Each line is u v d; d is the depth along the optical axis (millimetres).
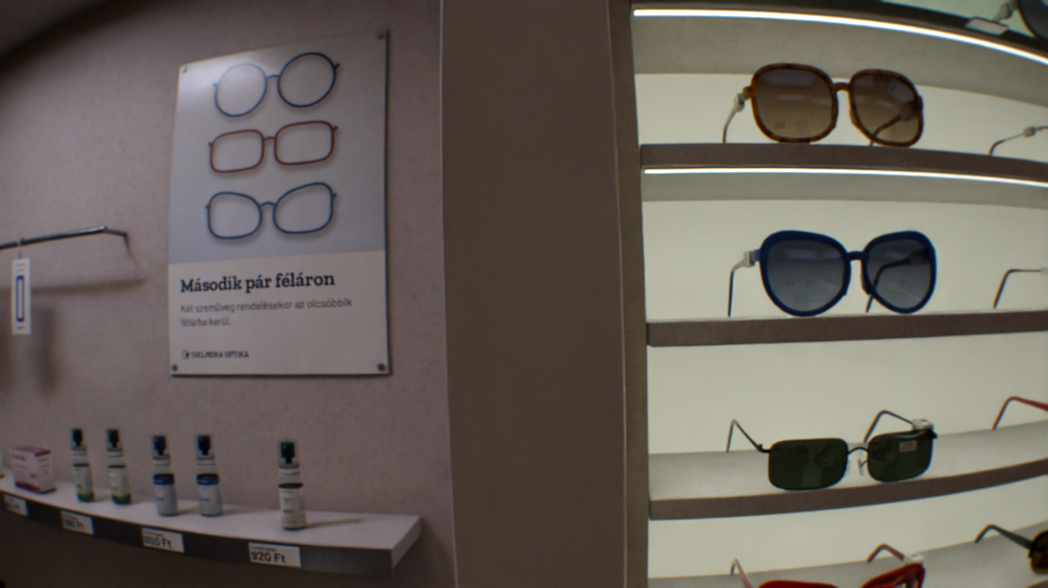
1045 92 529
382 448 815
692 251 619
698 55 567
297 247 819
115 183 850
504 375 399
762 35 513
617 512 394
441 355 808
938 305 598
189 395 839
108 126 852
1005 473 440
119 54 851
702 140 618
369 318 811
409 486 813
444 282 402
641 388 466
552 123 396
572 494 396
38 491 766
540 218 396
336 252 814
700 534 620
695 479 516
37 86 870
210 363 831
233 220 827
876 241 453
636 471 467
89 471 779
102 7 857
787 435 612
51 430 865
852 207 605
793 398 612
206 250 830
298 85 818
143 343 845
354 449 819
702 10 468
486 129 399
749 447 616
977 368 594
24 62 876
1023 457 454
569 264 395
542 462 397
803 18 467
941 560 561
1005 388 590
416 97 809
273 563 688
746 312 615
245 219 825
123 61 850
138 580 853
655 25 503
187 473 841
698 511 463
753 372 615
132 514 745
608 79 392
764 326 459
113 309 850
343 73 813
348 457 819
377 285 810
